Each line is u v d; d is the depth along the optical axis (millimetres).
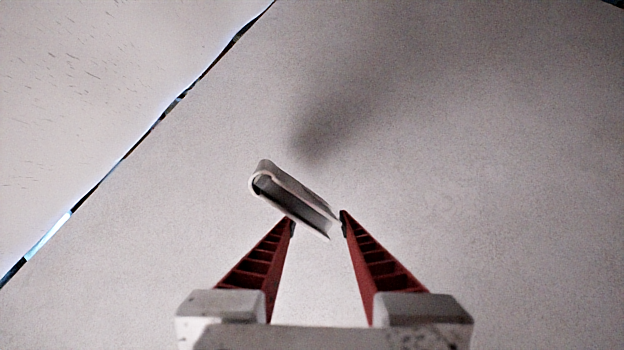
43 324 316
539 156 310
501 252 285
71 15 233
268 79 382
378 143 336
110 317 310
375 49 377
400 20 387
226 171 348
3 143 246
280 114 364
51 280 331
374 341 52
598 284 267
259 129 360
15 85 228
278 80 380
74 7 231
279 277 110
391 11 393
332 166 334
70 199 347
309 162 339
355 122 348
